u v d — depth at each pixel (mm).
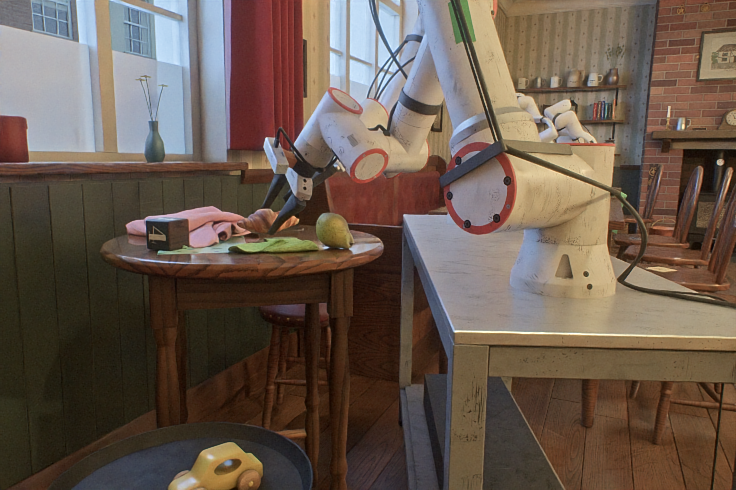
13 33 1427
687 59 5569
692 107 5606
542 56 6535
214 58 1971
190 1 1944
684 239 3402
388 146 1052
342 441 1232
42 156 1483
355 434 1926
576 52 6392
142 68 1814
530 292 813
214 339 2021
